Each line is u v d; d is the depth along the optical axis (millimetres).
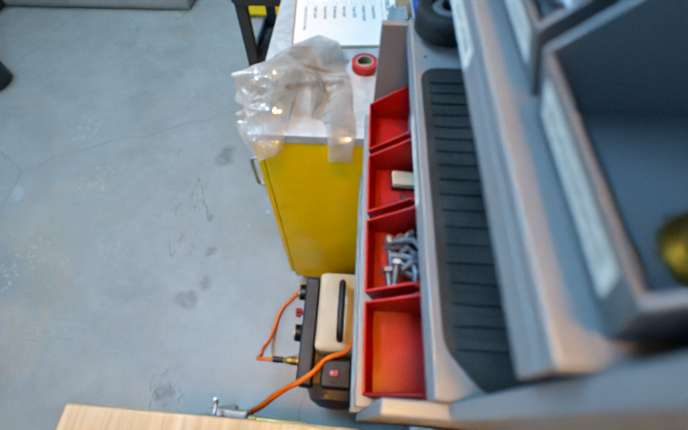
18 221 1709
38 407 1298
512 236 152
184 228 1671
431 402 265
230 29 2480
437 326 281
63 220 1707
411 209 467
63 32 2502
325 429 478
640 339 113
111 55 2357
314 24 946
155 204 1743
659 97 155
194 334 1421
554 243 136
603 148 155
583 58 142
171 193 1775
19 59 2354
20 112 2095
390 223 503
